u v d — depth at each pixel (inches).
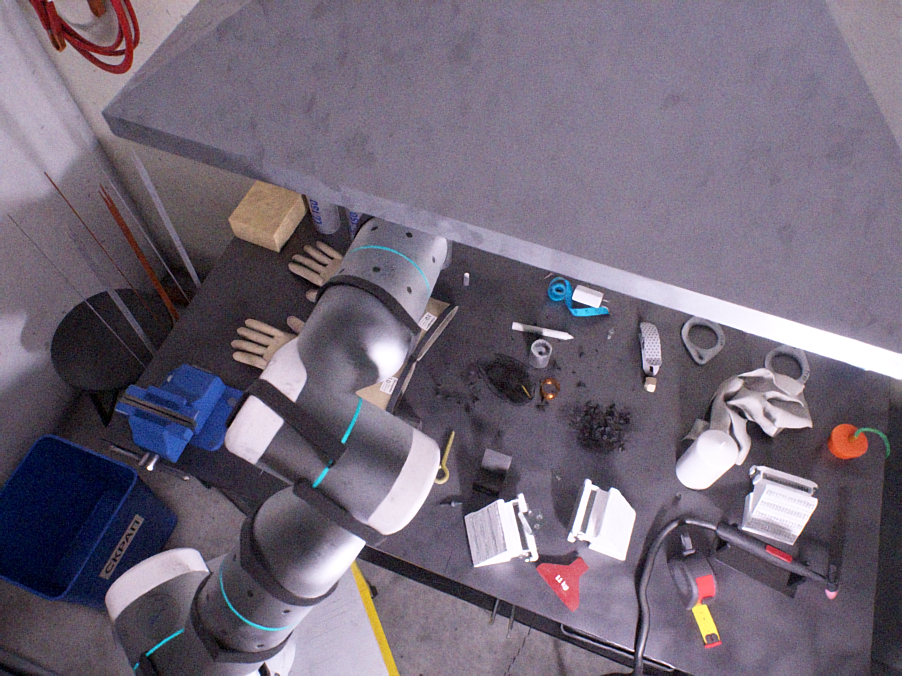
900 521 58.94
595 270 22.93
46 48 68.52
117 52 61.52
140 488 71.11
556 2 21.07
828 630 45.20
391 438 24.23
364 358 25.74
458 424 52.23
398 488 23.85
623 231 22.13
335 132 23.78
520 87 21.91
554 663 75.58
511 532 45.97
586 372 54.41
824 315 21.21
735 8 19.92
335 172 24.11
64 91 72.89
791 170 20.52
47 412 86.14
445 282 58.56
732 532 45.63
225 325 56.43
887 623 54.95
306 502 23.73
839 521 48.71
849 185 20.22
